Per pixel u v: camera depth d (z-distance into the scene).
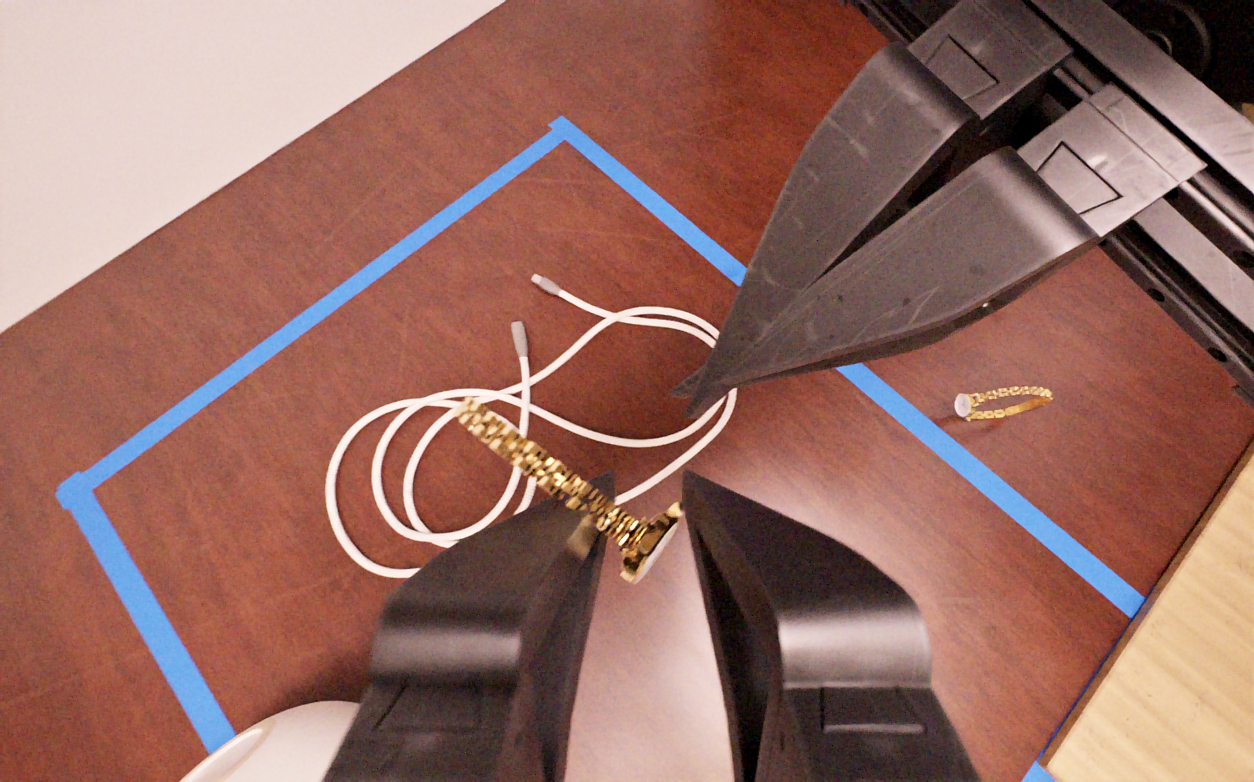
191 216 0.543
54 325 0.503
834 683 0.067
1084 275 0.477
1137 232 0.101
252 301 0.503
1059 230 0.077
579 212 0.524
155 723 0.381
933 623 0.383
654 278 0.494
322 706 0.313
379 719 0.063
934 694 0.065
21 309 0.502
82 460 0.454
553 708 0.094
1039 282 0.105
